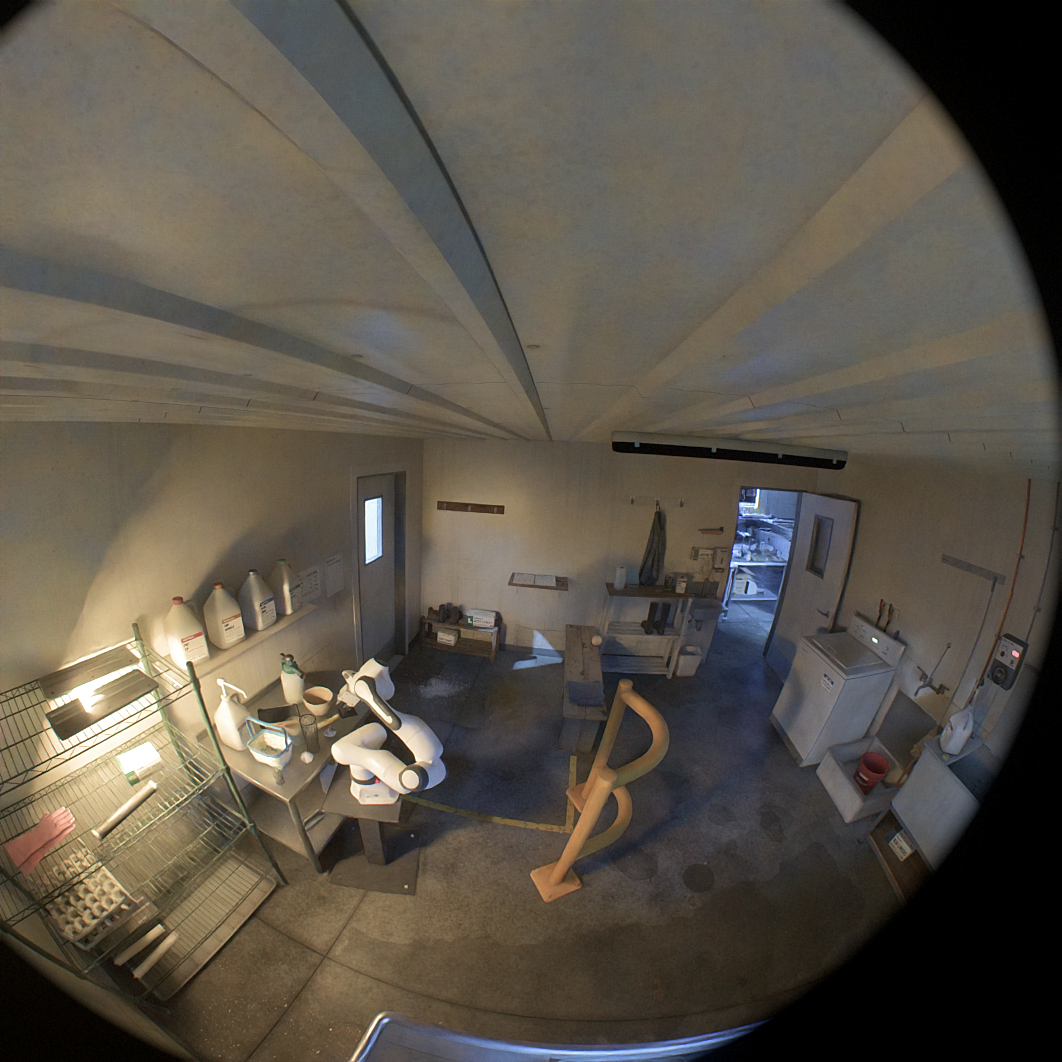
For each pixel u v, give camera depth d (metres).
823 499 2.190
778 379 0.336
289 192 0.123
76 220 0.088
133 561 1.039
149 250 0.139
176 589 1.230
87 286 0.142
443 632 3.843
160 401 0.733
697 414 0.734
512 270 0.210
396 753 1.961
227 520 1.523
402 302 0.274
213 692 1.355
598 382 0.552
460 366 0.504
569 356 0.409
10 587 0.557
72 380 0.387
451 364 0.494
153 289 0.189
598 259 0.179
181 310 0.222
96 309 0.162
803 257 0.098
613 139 0.083
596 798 0.982
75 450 0.805
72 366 0.270
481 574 3.852
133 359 0.345
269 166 0.102
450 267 0.179
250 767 1.126
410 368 0.525
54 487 0.734
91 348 0.275
